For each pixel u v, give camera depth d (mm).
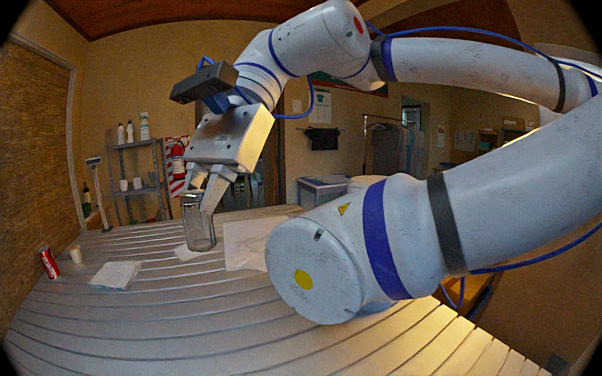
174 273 537
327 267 221
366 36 232
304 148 2338
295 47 239
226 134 257
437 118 3250
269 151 2515
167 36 1390
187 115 1744
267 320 405
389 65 282
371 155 2758
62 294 288
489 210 126
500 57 151
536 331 419
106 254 566
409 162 2382
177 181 1861
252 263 621
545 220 85
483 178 136
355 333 359
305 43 228
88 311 289
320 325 393
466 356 229
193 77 215
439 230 158
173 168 1695
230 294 484
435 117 3216
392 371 256
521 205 103
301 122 2242
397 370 262
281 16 1702
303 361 299
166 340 303
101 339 234
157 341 293
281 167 2279
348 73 301
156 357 254
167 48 1440
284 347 331
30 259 249
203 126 297
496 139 2614
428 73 252
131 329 299
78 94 1069
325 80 2215
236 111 269
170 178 1823
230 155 236
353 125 2523
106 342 234
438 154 3483
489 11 748
